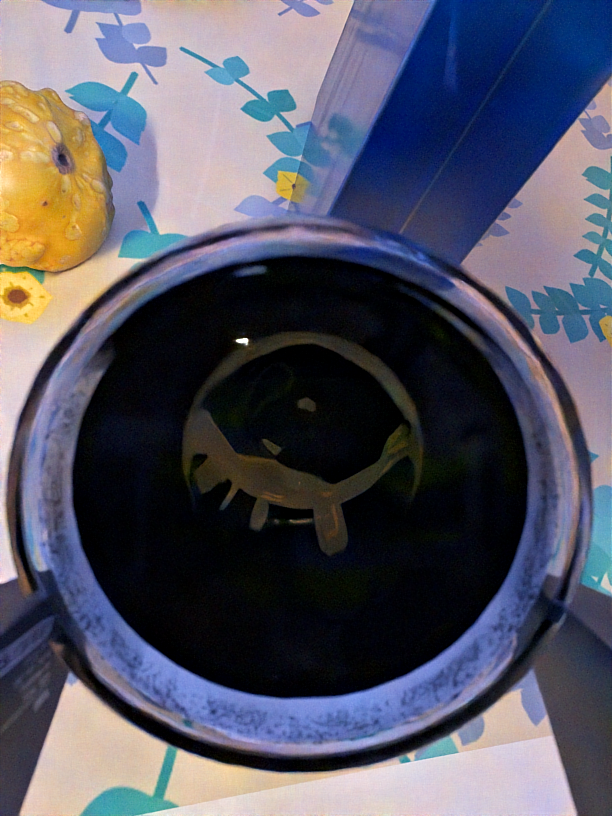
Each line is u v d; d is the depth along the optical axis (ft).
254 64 1.229
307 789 0.747
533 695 0.870
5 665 0.302
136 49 1.149
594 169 1.429
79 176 0.758
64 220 0.753
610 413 1.134
